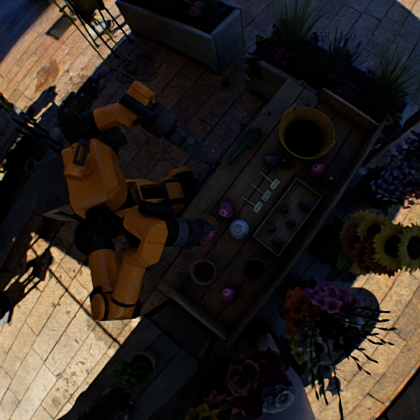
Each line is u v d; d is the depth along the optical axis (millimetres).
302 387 1382
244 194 1204
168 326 1514
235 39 2000
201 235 770
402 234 657
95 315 630
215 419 808
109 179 861
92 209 840
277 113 1240
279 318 1445
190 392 827
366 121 1089
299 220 1142
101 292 678
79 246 813
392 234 667
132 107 622
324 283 960
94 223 800
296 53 1604
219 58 2014
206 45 1842
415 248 606
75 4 1761
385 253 673
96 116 888
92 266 737
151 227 596
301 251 994
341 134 1176
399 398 1540
